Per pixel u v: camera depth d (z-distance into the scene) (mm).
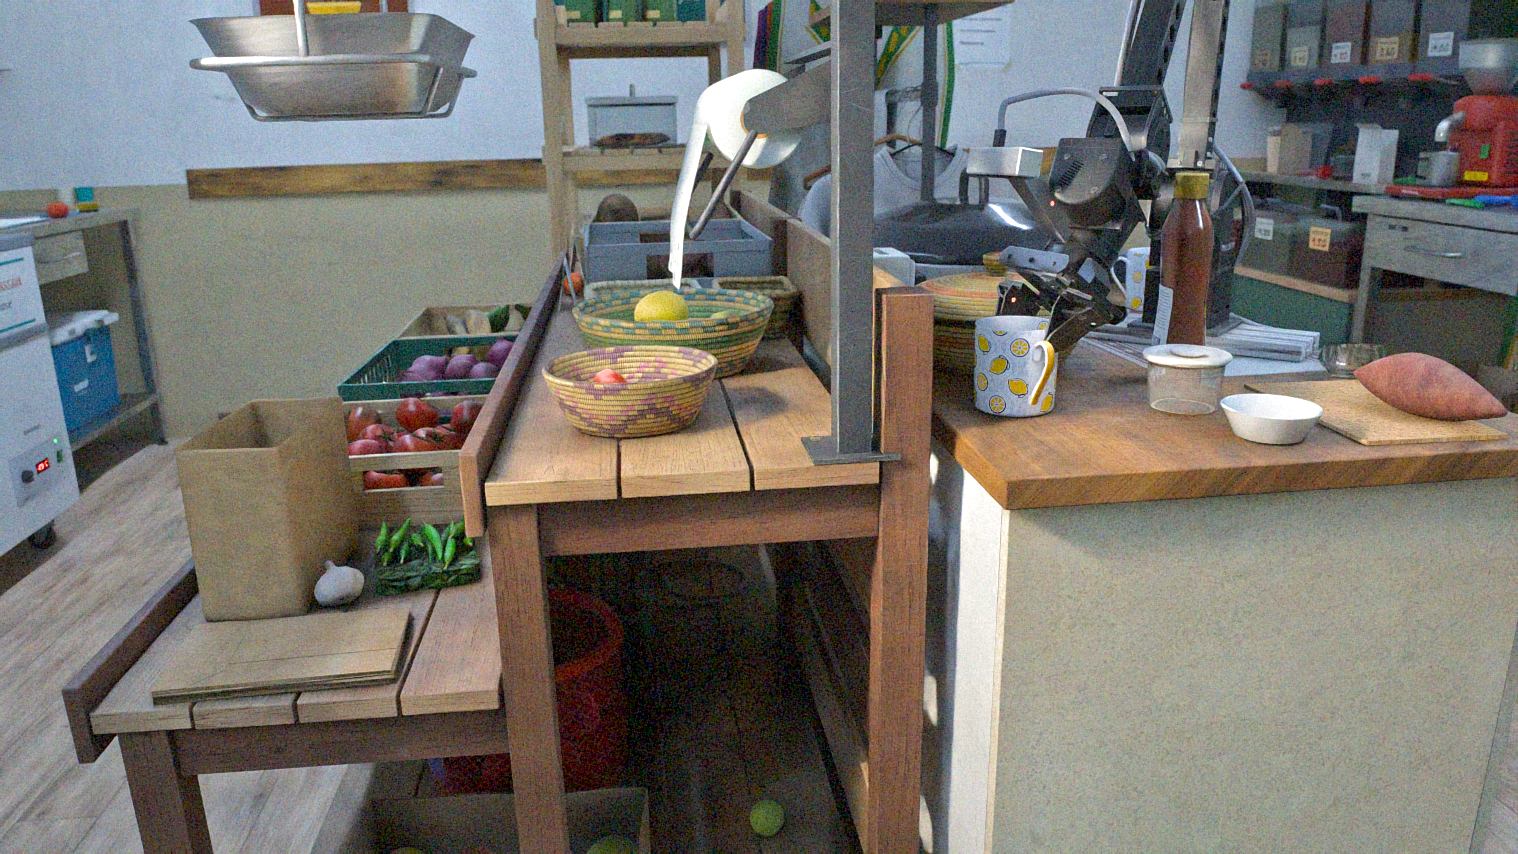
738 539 989
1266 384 1113
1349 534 925
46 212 3225
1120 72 1134
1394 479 898
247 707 957
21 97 3581
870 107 894
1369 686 972
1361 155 3467
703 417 1120
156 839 990
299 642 1043
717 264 1652
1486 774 1022
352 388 1637
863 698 1234
